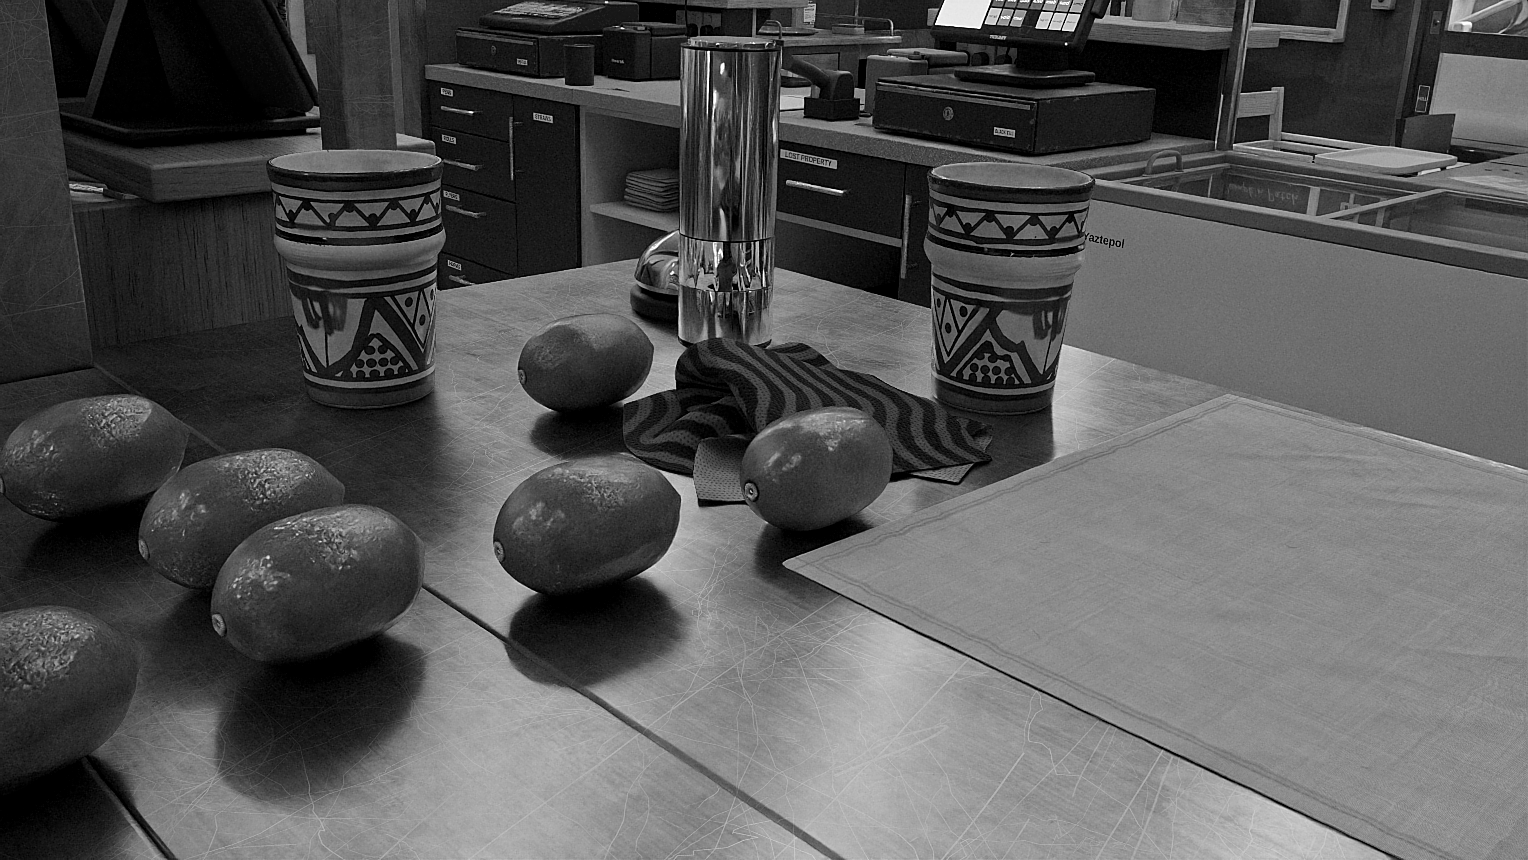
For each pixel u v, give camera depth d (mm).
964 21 2797
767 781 373
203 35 844
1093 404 693
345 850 339
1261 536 539
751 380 597
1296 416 683
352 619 410
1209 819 362
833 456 510
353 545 413
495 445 610
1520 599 492
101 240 763
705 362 617
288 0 4020
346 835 344
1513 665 445
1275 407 695
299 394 668
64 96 1055
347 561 409
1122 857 346
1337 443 646
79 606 454
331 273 621
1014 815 362
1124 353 2475
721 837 349
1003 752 390
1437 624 471
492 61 3803
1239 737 399
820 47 4379
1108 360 769
